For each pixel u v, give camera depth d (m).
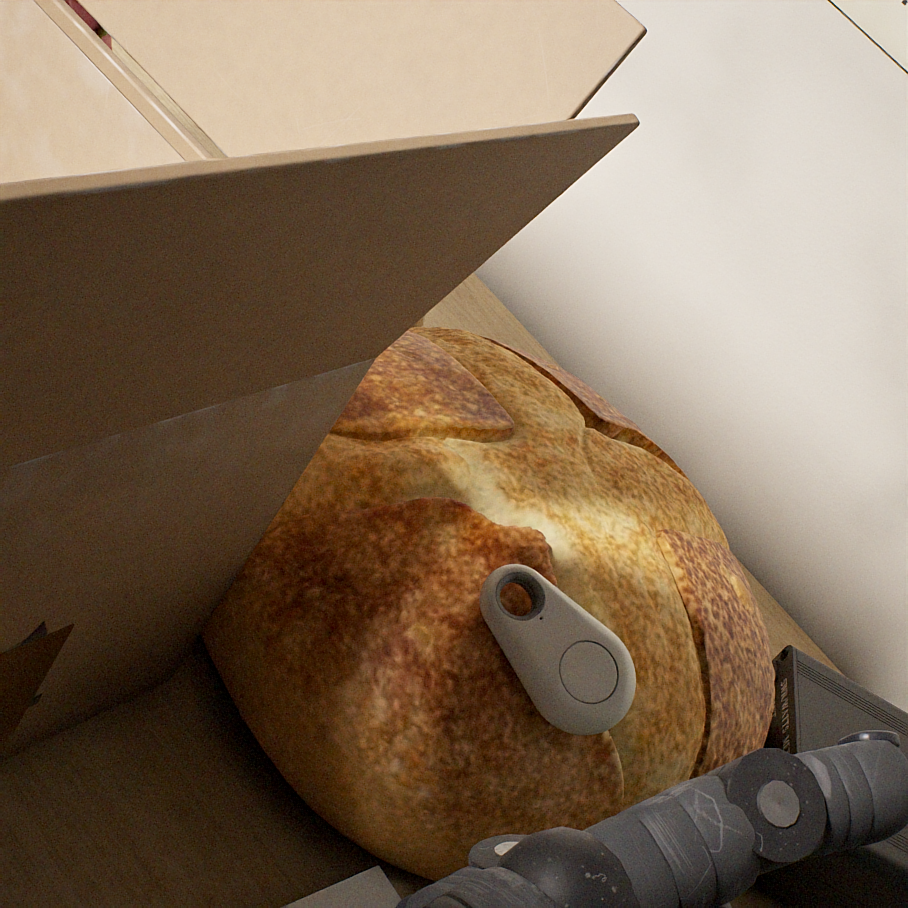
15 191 0.193
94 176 0.205
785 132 0.647
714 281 0.679
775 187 0.654
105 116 0.418
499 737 0.414
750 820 0.225
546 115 0.367
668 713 0.443
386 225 0.289
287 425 0.376
